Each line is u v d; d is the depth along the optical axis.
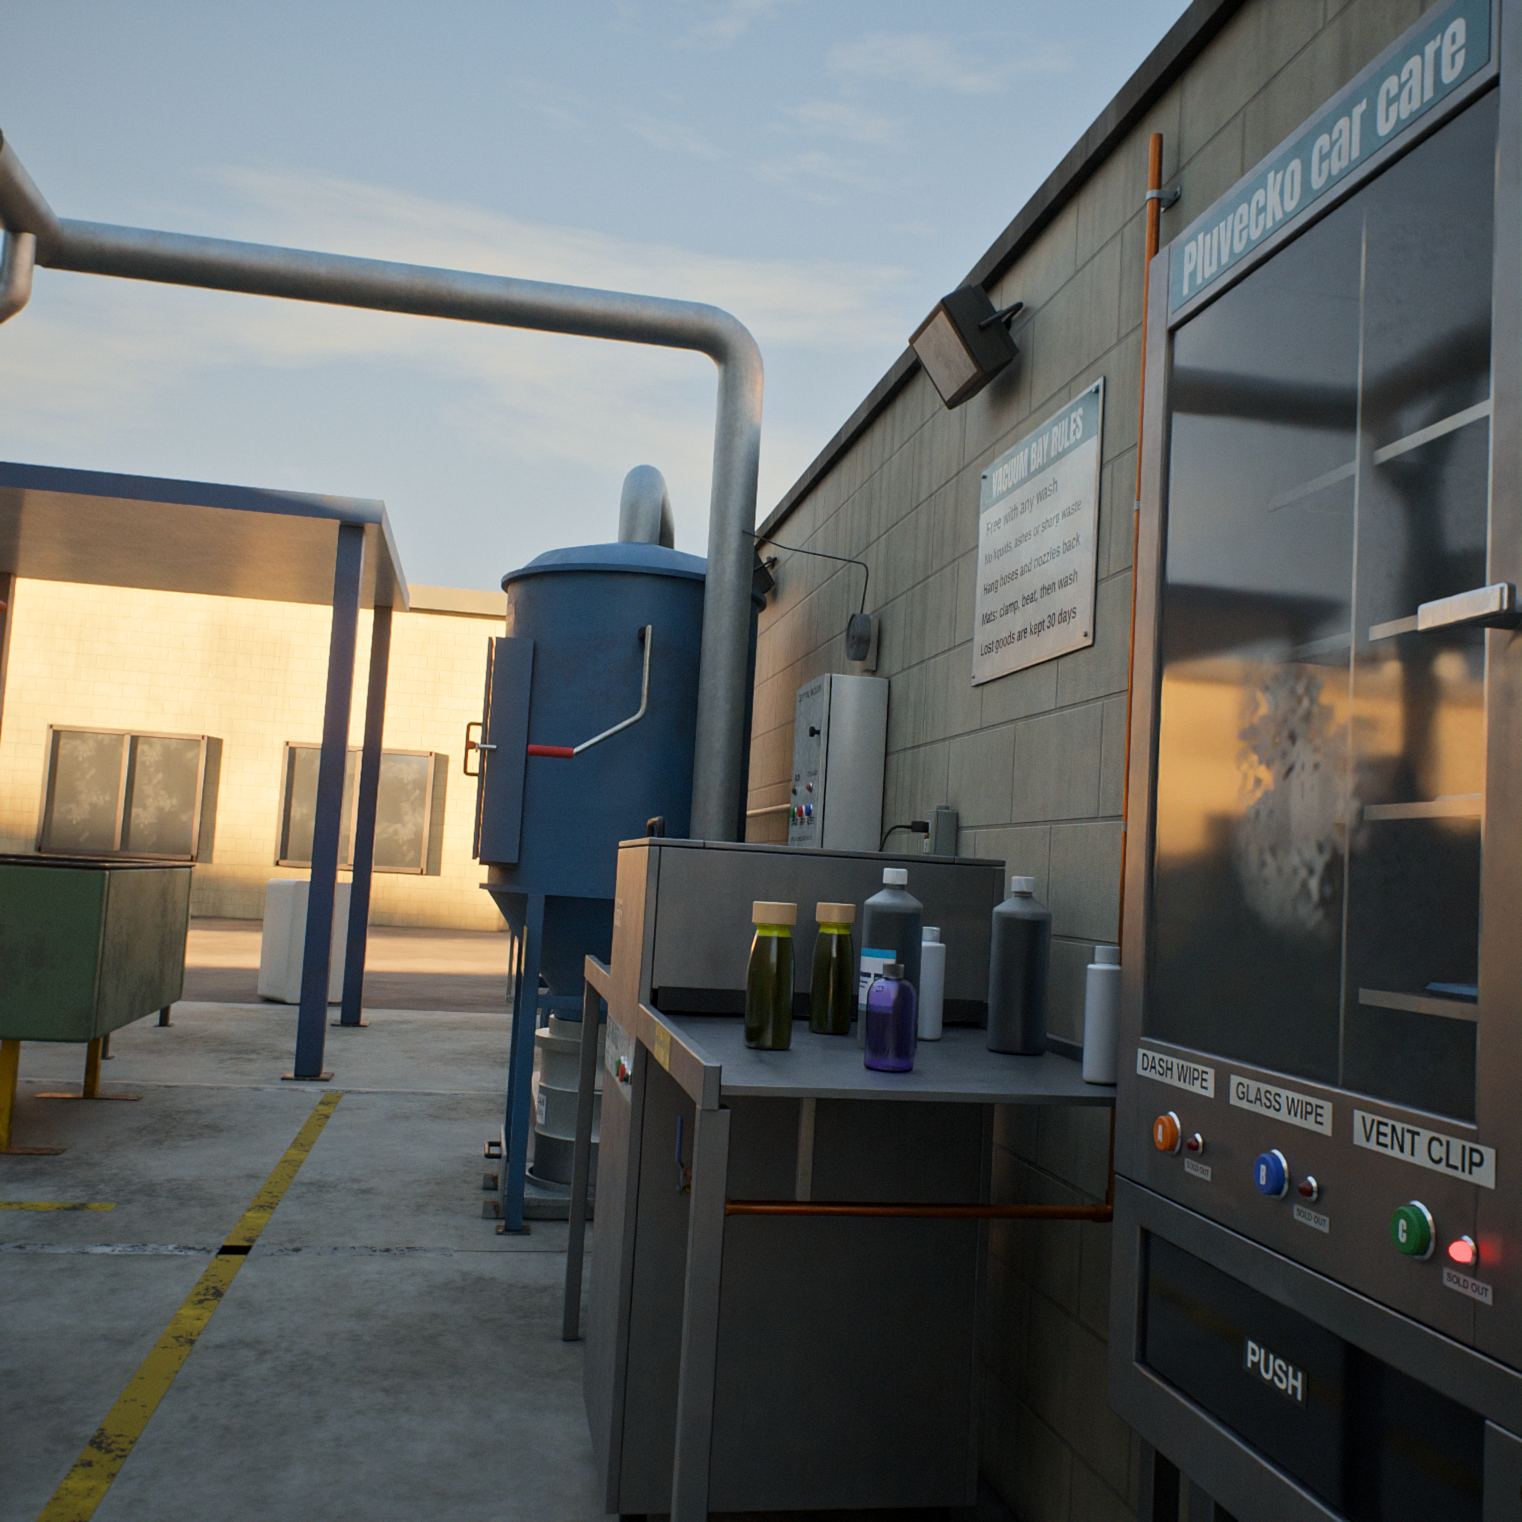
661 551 4.557
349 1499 2.456
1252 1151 1.268
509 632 4.685
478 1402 2.930
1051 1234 2.472
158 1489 2.451
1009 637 2.869
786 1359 2.297
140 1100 6.112
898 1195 2.348
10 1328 3.204
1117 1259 1.515
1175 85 2.318
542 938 4.538
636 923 2.398
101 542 7.914
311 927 6.990
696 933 2.313
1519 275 1.010
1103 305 2.541
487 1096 6.749
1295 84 1.950
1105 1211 2.159
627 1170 2.270
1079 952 2.442
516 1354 3.230
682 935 2.308
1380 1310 1.081
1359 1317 1.105
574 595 4.479
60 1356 3.050
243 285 4.064
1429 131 1.130
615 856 4.392
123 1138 5.314
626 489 4.870
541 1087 4.669
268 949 10.395
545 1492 2.528
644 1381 2.253
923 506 3.554
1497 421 1.021
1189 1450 1.342
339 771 7.061
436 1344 3.265
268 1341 3.219
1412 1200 1.051
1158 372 1.568
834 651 4.383
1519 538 0.990
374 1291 3.633
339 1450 2.655
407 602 9.446
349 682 7.097
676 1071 1.814
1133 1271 1.478
